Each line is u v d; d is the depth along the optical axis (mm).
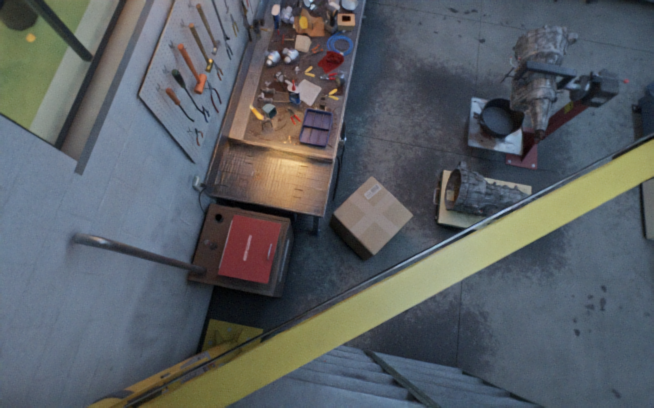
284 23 3124
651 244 3569
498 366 3193
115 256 1608
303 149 2783
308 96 2914
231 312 3250
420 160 3749
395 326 3262
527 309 3345
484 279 3413
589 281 3441
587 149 3852
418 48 4159
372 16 4270
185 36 1815
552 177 3743
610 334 3305
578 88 2805
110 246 1324
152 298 2066
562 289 3410
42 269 1193
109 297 1622
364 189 3083
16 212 1050
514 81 3000
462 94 3999
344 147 3736
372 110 3902
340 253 3438
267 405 1424
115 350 1764
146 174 1738
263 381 835
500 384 3151
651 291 3433
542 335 3283
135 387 1429
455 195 3351
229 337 3169
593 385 3175
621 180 1015
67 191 1239
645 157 1039
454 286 3384
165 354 2432
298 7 3171
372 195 3070
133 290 1829
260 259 2407
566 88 2818
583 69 4152
